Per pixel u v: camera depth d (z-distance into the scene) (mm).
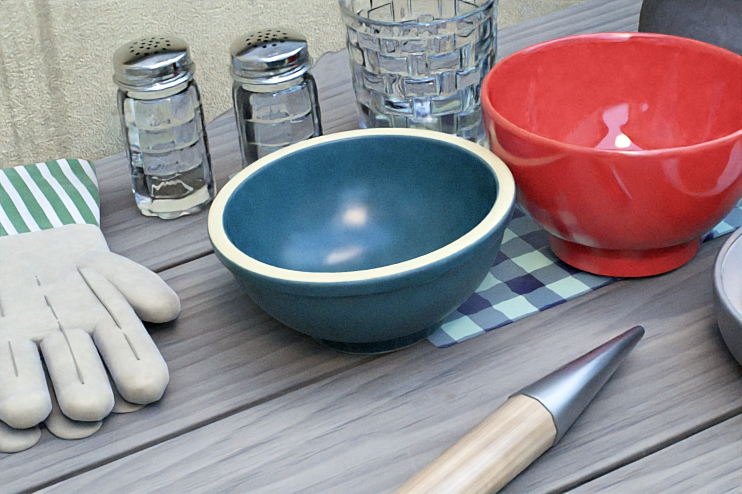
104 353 995
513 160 1007
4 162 1224
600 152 972
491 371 986
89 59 1226
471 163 1031
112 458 954
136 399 974
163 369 978
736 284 995
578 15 1342
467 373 986
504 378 980
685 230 1008
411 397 973
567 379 927
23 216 1116
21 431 965
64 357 986
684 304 1023
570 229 1014
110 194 1179
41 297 1035
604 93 1104
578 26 1327
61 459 952
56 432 967
